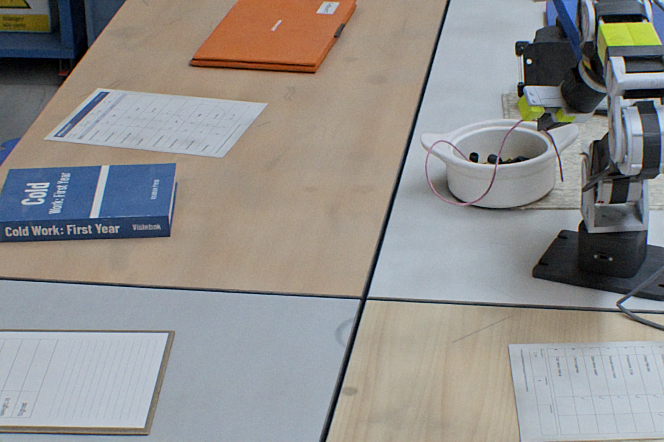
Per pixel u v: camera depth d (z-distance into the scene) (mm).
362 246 2345
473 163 2398
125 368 2076
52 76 4908
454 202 2454
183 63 2958
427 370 2060
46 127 2736
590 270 2238
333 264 2302
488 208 2434
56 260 2336
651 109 2004
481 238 2355
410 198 2470
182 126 2719
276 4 3142
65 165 2607
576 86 2227
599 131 2647
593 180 2104
